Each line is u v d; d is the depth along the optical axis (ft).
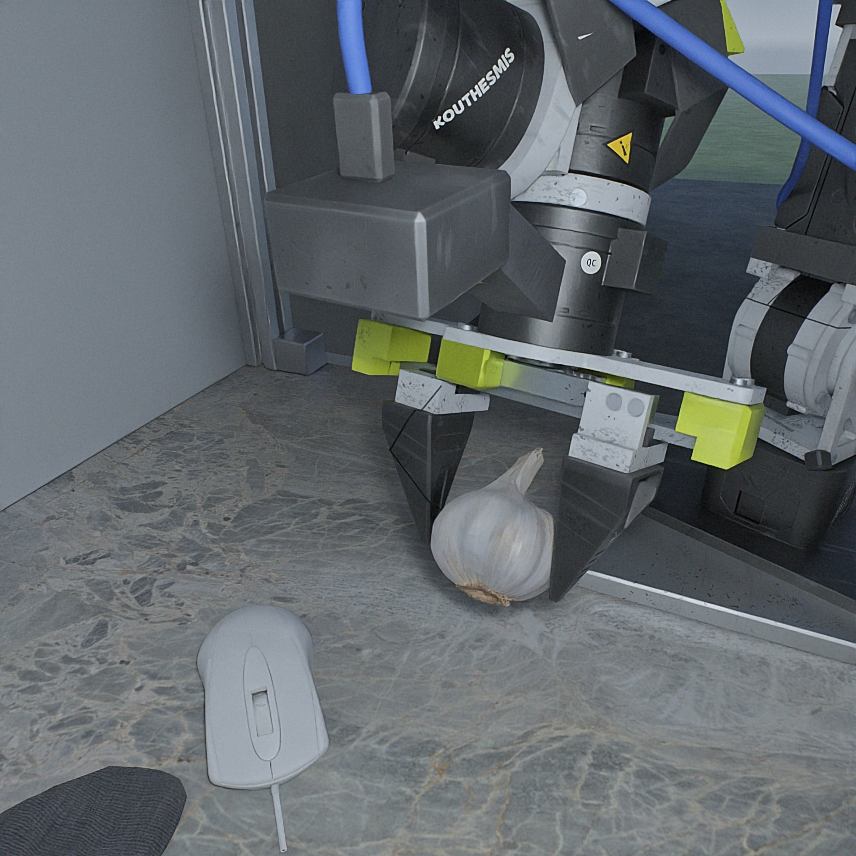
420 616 1.325
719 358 8.284
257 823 0.973
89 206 1.701
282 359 2.311
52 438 1.738
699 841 0.941
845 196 1.126
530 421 2.002
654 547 1.417
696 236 13.491
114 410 1.902
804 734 1.084
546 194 0.762
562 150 0.703
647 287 0.797
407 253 0.438
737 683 1.174
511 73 0.646
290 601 1.366
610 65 0.660
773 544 1.374
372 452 1.862
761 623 1.238
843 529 1.412
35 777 1.038
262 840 0.952
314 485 1.726
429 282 0.449
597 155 0.747
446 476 0.959
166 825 0.952
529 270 0.670
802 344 1.179
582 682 1.182
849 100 1.104
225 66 1.883
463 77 0.622
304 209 0.464
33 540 1.547
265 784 0.985
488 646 1.256
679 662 1.216
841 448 1.266
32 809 0.918
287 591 1.391
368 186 0.485
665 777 1.025
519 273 0.647
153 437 1.952
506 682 1.184
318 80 3.823
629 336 8.944
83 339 1.764
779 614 1.245
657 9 0.570
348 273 0.472
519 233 0.621
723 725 1.102
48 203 1.600
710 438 0.741
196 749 1.078
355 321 4.750
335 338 4.544
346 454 1.855
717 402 0.734
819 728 1.093
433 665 1.219
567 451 1.852
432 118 0.640
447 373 0.862
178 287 2.029
